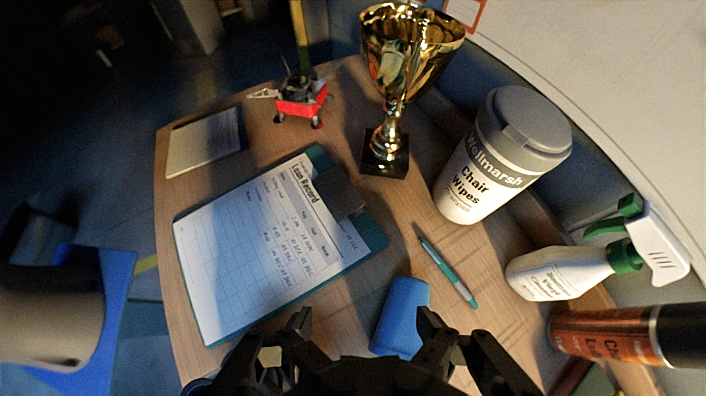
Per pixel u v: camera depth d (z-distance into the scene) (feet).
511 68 0.813
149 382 2.507
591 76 0.529
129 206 4.116
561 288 0.646
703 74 0.235
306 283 0.961
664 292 0.462
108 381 0.811
